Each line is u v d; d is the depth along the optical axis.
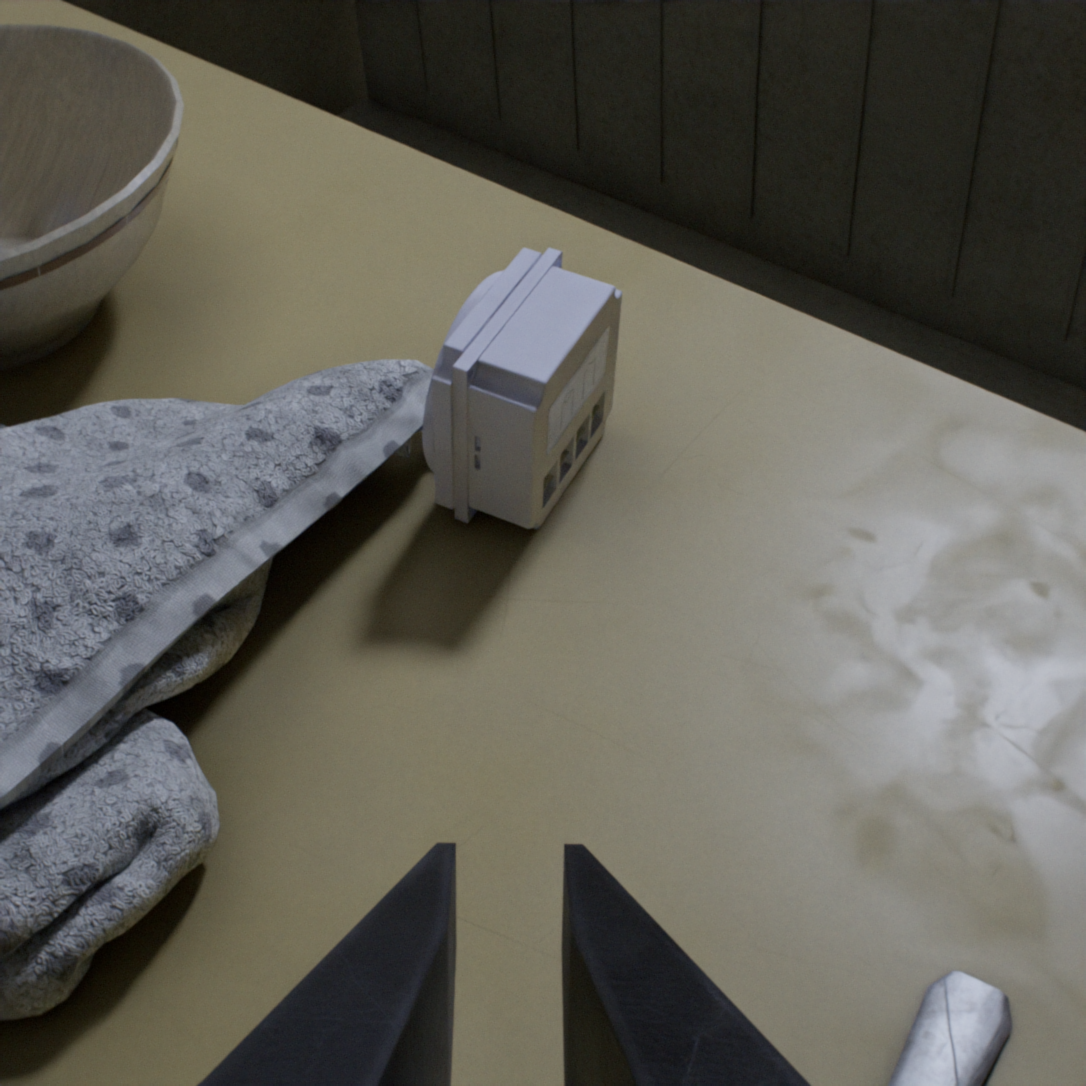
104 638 0.354
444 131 1.188
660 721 0.377
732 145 1.002
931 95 0.879
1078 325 0.902
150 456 0.396
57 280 0.447
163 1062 0.322
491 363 0.391
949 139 0.888
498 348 0.394
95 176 0.527
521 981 0.330
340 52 1.222
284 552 0.427
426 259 0.523
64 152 0.533
